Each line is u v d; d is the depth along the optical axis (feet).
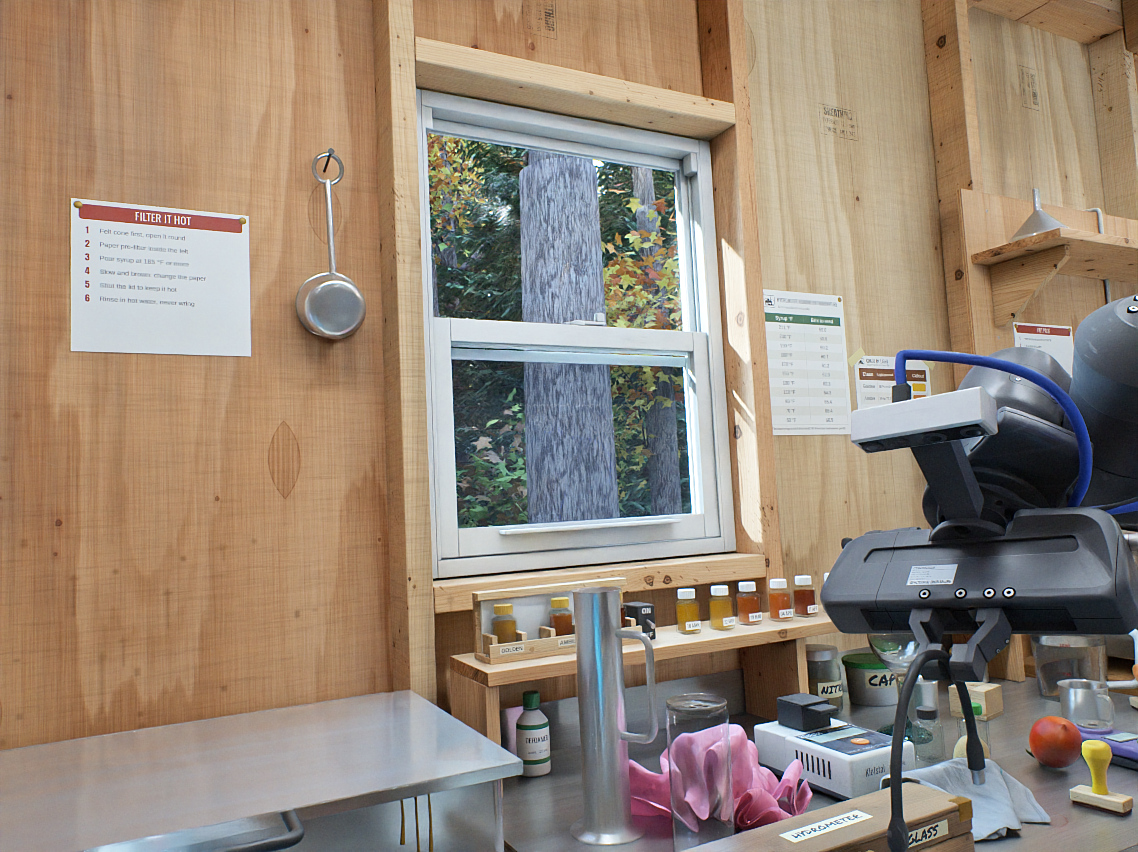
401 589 3.843
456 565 4.124
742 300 4.867
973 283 5.674
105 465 3.530
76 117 3.608
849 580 2.049
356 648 3.923
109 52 3.692
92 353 3.548
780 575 4.740
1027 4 6.494
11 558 3.349
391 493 3.986
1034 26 6.819
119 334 3.597
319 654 3.845
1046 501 1.956
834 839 2.456
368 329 4.096
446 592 3.844
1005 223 5.894
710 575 4.516
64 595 3.418
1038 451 1.878
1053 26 6.833
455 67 4.125
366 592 3.969
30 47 3.554
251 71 3.962
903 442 1.882
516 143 4.644
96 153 3.629
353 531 3.969
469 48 4.168
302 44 4.085
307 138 4.052
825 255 5.533
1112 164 6.985
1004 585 1.779
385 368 4.071
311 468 3.910
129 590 3.525
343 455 3.982
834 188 5.630
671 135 4.982
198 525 3.669
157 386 3.649
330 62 4.140
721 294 5.041
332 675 3.862
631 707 4.203
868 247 5.723
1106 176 7.029
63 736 3.370
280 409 3.872
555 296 15.618
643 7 5.050
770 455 4.792
